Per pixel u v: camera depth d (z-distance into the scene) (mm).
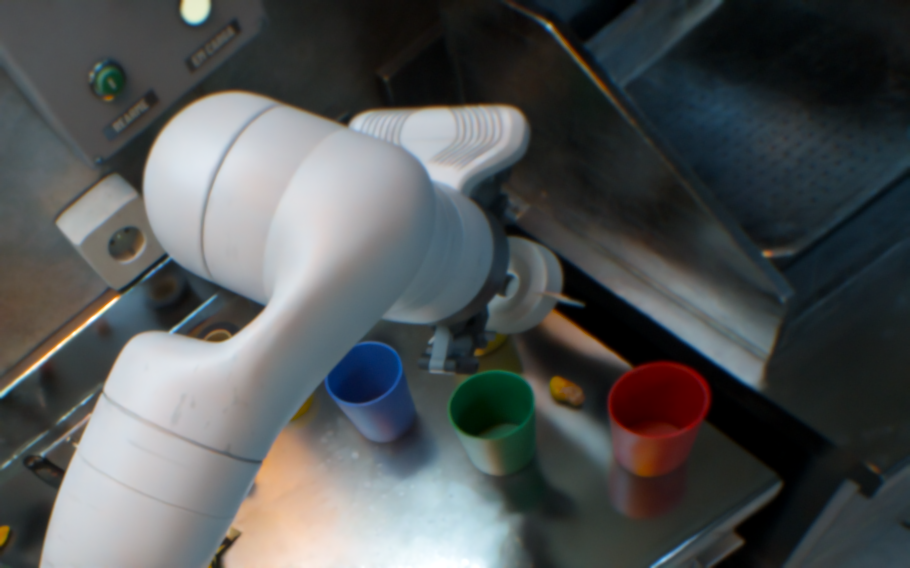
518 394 725
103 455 306
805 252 729
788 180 756
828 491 746
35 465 860
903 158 661
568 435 765
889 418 673
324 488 839
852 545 1171
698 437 722
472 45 730
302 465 857
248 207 274
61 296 876
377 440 827
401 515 799
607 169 703
